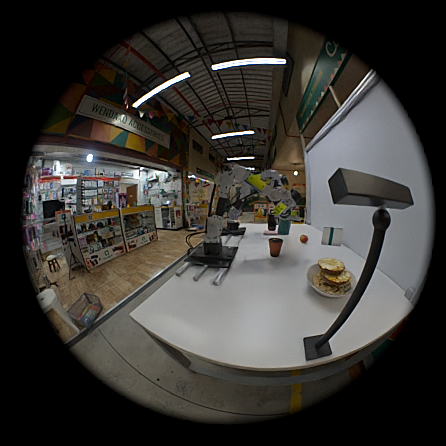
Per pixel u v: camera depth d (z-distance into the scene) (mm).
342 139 457
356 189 62
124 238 2034
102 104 727
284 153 3588
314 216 1091
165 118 2631
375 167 253
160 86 1097
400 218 136
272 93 1574
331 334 89
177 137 3423
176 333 183
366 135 242
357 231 438
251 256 608
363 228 386
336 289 221
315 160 942
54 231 875
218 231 552
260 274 443
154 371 244
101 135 1052
